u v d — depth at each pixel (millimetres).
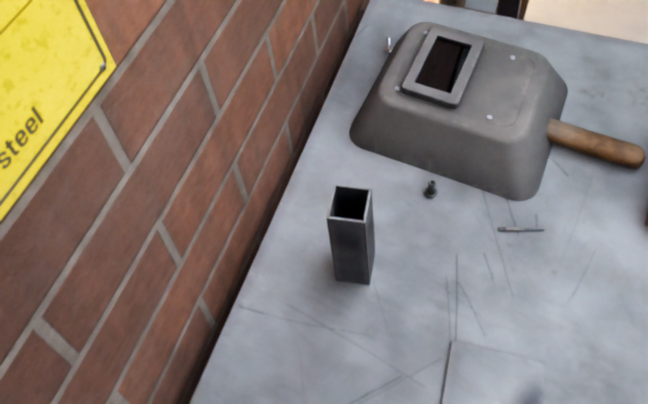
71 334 515
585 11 1887
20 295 449
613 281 798
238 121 736
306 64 923
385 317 771
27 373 474
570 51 1034
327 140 929
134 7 504
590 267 809
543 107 895
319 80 998
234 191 767
